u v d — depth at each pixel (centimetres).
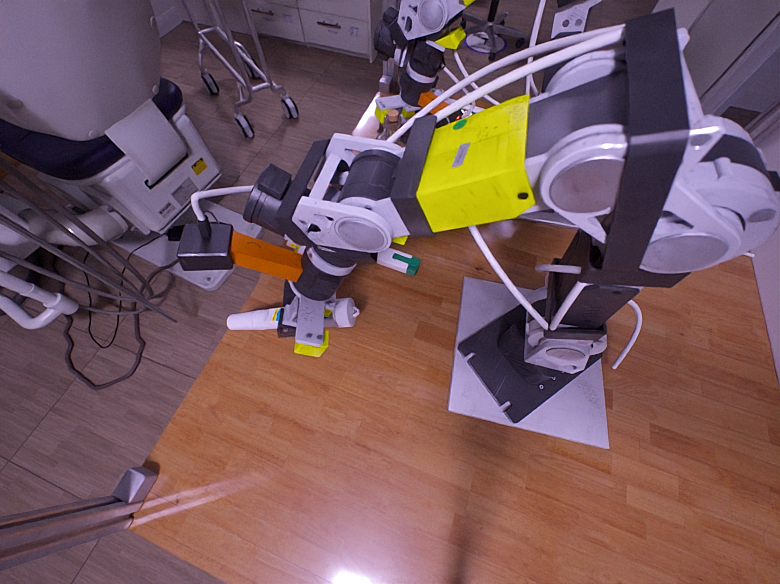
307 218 23.9
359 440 42.5
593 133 13.9
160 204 115.5
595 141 13.6
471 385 45.1
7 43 61.2
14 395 116.7
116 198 103.2
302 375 46.4
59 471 105.5
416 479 40.4
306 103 200.7
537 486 40.2
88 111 81.4
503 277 27.7
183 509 38.7
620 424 43.7
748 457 41.9
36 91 70.1
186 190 123.0
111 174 98.2
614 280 21.9
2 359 122.9
